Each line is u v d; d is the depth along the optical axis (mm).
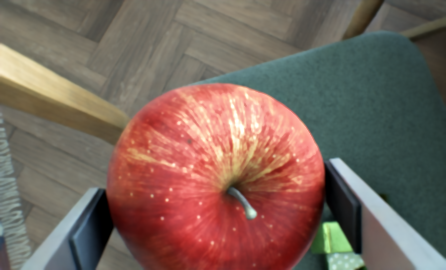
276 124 123
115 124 403
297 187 124
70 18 1011
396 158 447
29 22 1011
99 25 1004
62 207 909
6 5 1023
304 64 479
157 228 112
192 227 113
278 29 988
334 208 132
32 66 287
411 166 446
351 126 456
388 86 467
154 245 114
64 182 921
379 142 451
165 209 111
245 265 118
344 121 457
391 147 450
